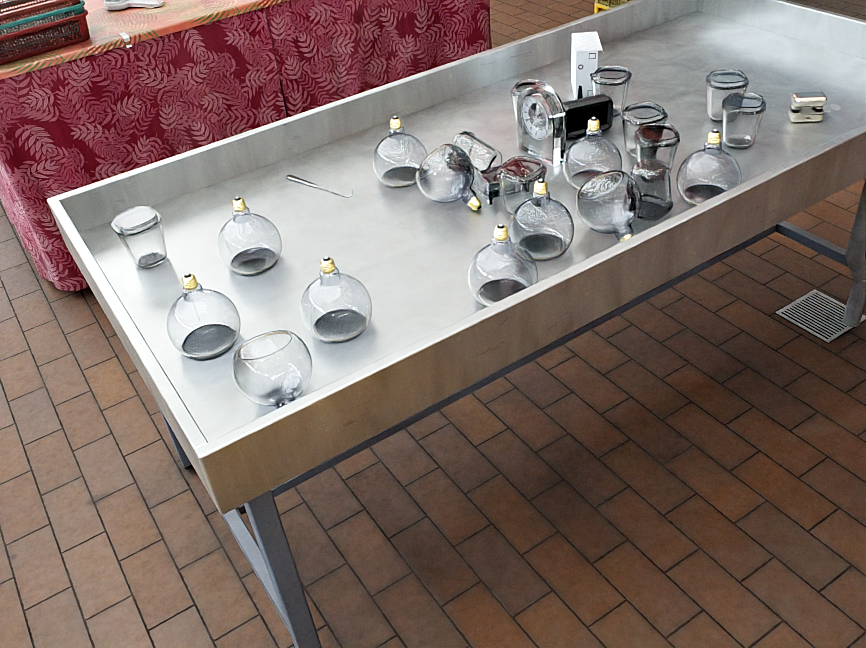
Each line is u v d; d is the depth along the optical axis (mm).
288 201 1969
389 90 2223
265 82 3109
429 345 1357
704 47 2477
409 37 3340
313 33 3116
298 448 1305
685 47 2490
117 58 2772
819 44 2405
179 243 1863
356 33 3208
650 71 2374
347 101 2170
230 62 2993
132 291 1728
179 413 1281
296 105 3219
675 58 2431
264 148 2103
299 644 1634
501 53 2369
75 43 2742
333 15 3123
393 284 1663
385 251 1760
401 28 3306
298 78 3171
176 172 2004
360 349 1512
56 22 2660
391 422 1398
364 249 1774
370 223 1856
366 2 3176
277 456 1288
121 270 1796
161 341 1585
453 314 1568
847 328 2629
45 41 2680
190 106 2987
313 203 1951
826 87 2188
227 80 3023
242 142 2061
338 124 2188
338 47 3198
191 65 2922
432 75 2276
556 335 1534
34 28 2630
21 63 2638
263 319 1610
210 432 1377
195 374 1498
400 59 3374
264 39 3023
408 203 1910
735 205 1651
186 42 2873
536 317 1475
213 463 1222
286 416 1258
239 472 1260
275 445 1274
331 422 1318
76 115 2794
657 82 2310
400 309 1595
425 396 1413
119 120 2874
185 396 1454
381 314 1588
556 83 2368
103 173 2942
